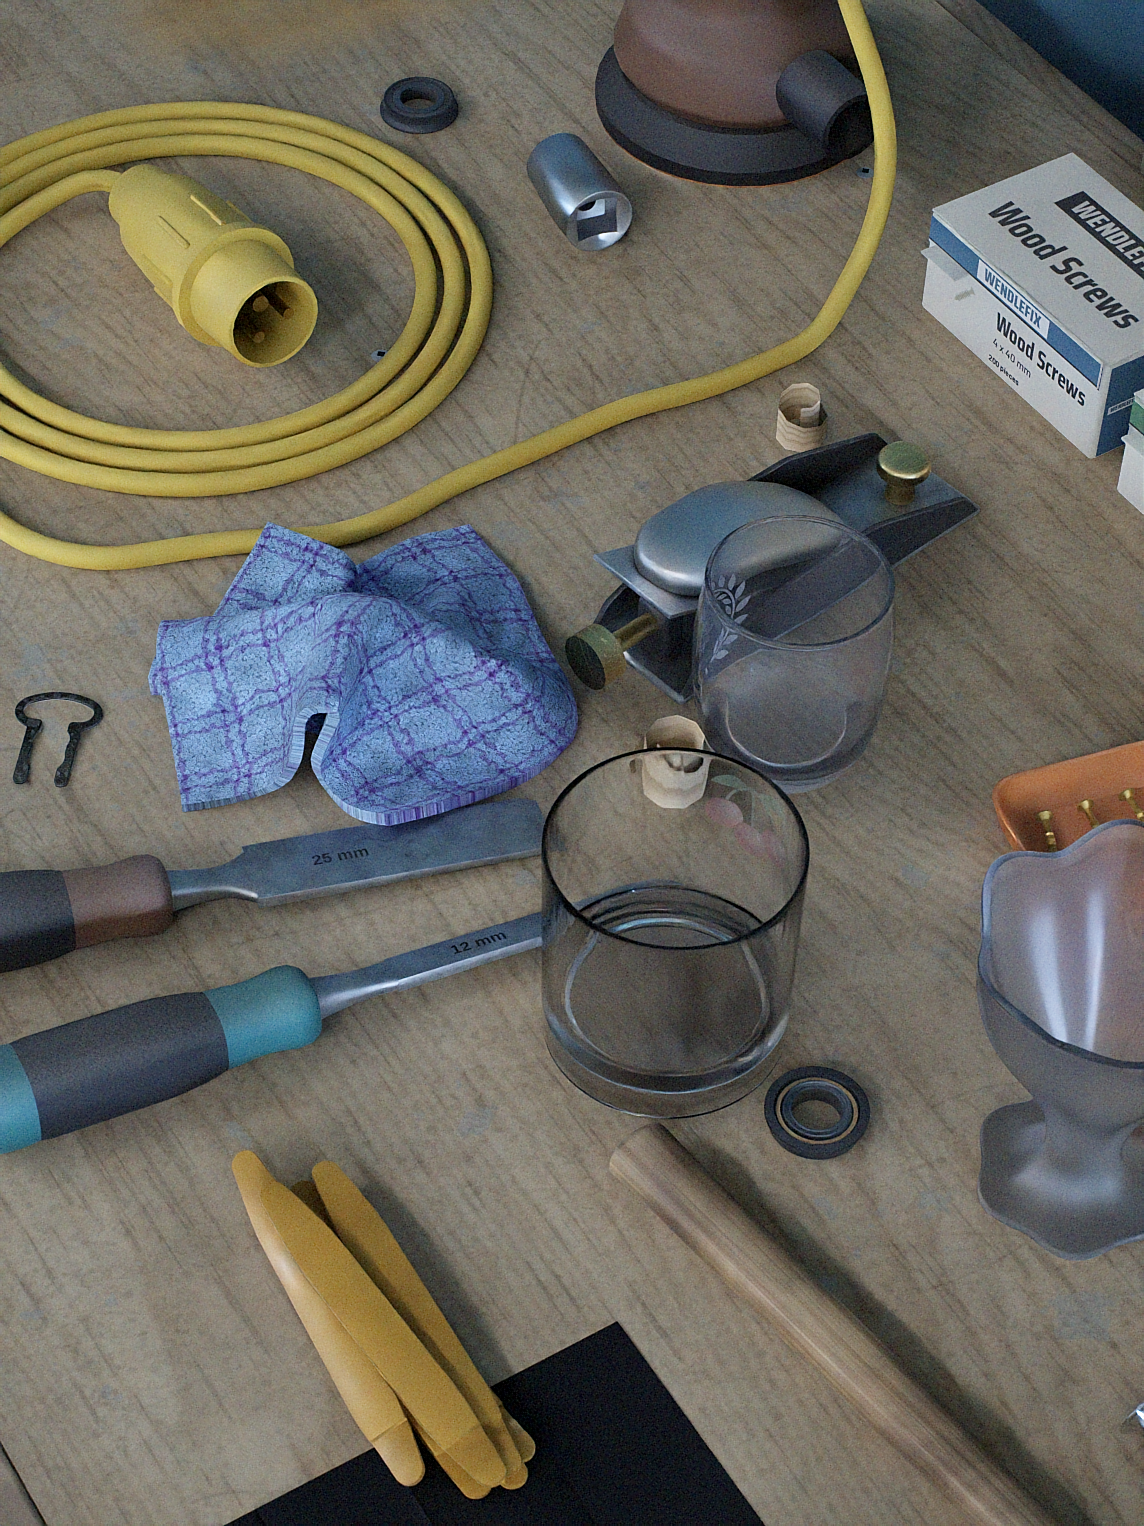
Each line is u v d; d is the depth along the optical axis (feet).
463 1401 3.120
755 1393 3.192
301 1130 3.398
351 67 4.681
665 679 3.837
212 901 3.609
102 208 4.449
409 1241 3.306
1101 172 4.543
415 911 3.604
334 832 3.641
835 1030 3.501
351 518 4.036
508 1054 3.471
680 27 4.431
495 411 4.177
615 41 4.544
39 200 4.395
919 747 3.787
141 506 4.044
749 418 4.176
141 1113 3.410
